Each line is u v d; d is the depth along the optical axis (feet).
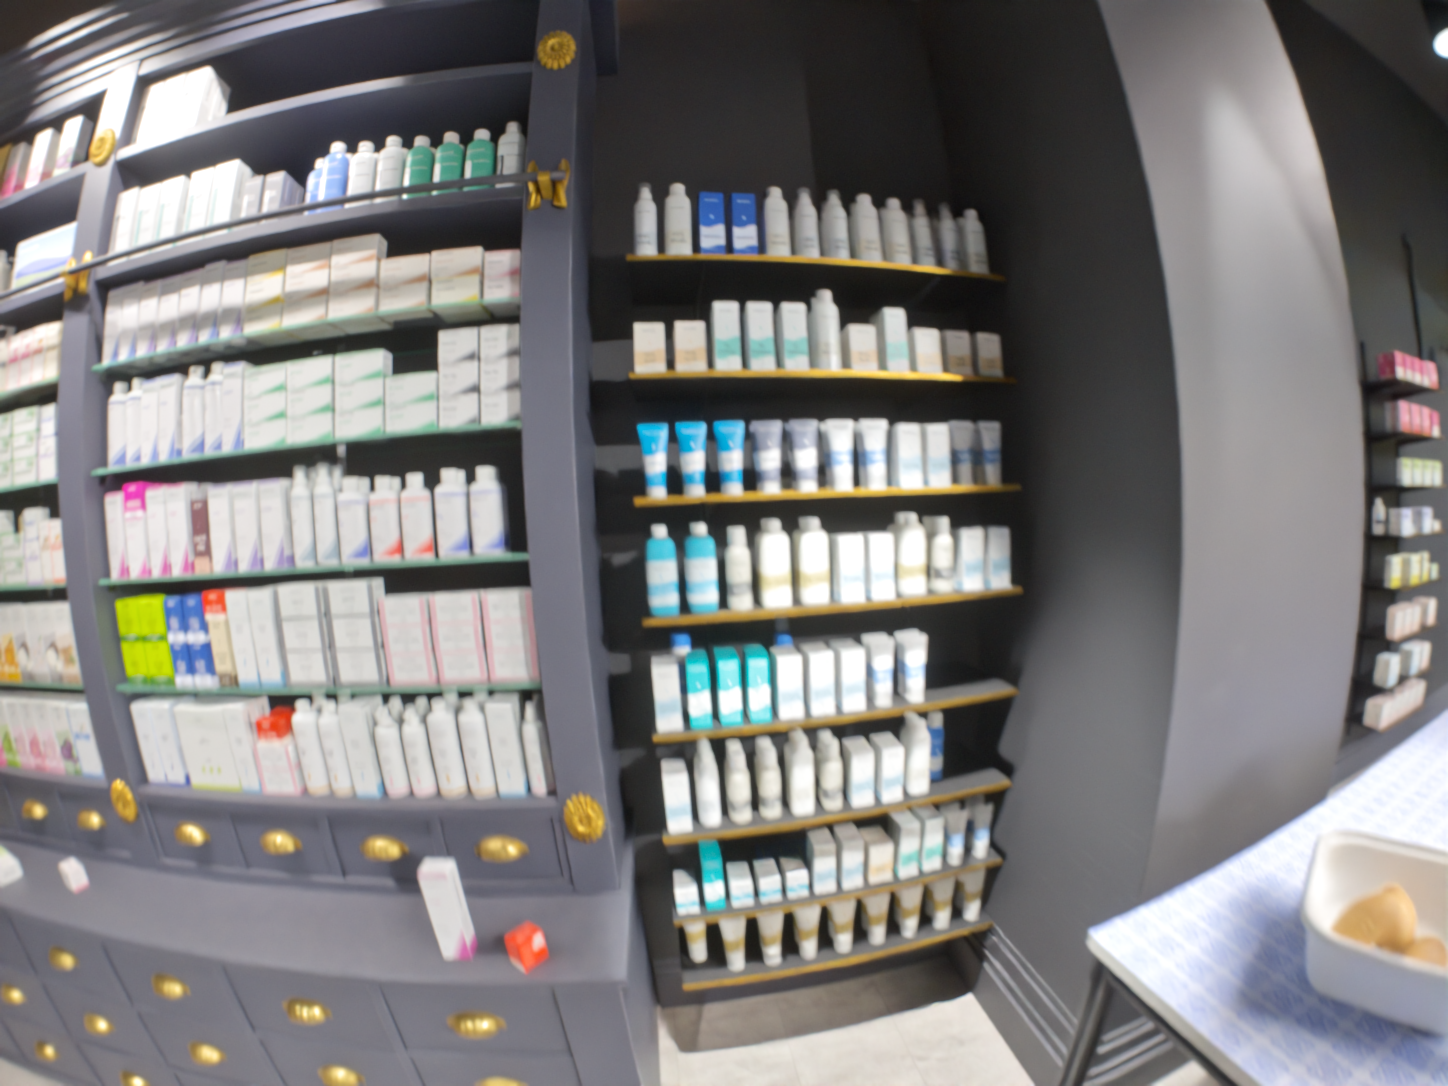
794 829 4.906
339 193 2.917
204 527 2.960
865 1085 3.743
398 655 3.269
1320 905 1.770
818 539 3.818
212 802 2.922
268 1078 2.403
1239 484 2.782
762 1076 3.927
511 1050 2.685
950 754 4.756
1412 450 6.504
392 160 2.940
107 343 2.665
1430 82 6.043
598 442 4.390
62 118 2.390
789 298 4.319
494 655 3.374
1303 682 3.058
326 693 3.963
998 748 4.715
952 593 3.957
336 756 3.198
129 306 2.676
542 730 3.448
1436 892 1.414
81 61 2.099
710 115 4.309
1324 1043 1.170
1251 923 1.925
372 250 3.003
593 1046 2.727
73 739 2.770
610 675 4.431
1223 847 3.036
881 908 4.202
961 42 3.977
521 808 3.308
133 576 2.862
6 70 1.775
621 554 4.484
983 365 3.945
